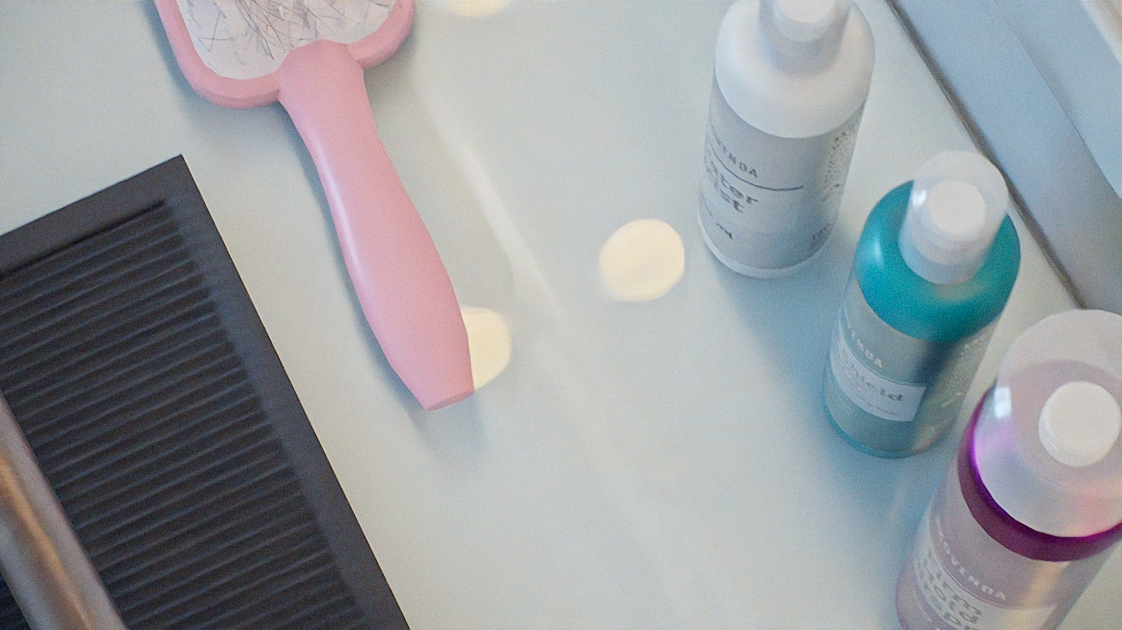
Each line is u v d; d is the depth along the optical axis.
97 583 0.831
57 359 0.897
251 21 0.919
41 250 0.907
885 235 0.769
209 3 0.921
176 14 0.925
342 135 0.910
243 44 0.918
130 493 0.883
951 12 0.911
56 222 0.910
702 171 0.878
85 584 0.827
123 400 0.894
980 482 0.714
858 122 0.815
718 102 0.809
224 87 0.917
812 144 0.802
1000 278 0.766
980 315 0.767
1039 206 0.920
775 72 0.783
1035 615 0.784
